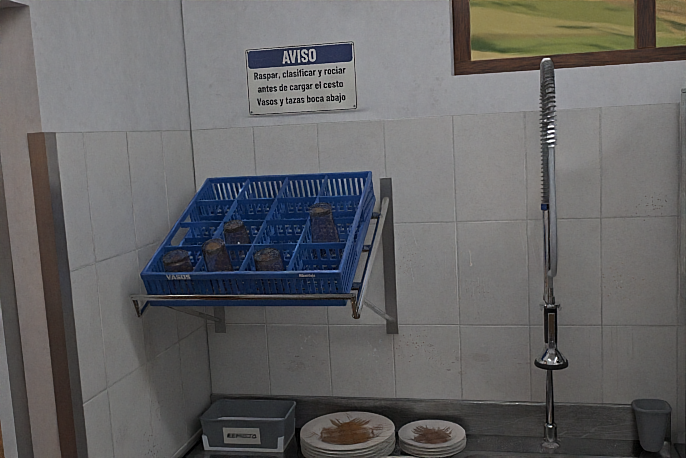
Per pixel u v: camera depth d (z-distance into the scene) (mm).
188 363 2246
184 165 2252
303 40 2193
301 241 1863
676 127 2006
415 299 2224
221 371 2391
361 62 2166
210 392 2403
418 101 2146
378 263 2233
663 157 2024
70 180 1666
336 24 2166
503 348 2187
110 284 1822
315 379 2326
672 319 2076
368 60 2161
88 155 1741
